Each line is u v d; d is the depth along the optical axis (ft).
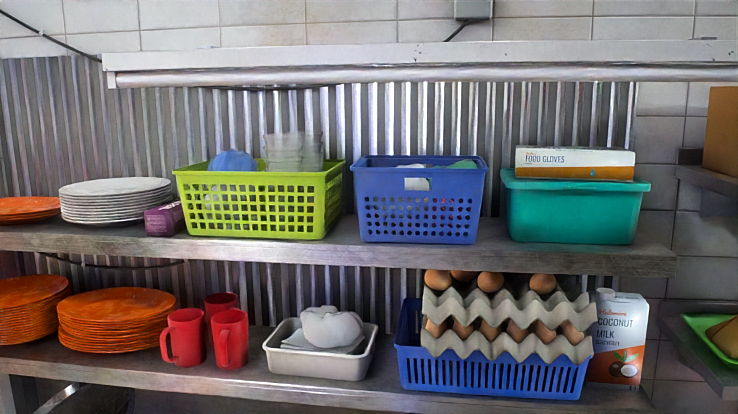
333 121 3.842
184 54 2.922
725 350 3.131
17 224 3.645
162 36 3.913
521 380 3.225
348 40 3.712
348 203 3.953
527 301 3.082
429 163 3.562
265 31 3.788
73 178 4.255
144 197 3.513
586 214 2.992
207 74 2.970
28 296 4.044
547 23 3.487
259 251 3.188
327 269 4.073
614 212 2.962
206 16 3.831
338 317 3.479
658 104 3.483
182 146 4.064
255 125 3.939
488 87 3.619
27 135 4.258
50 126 4.207
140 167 4.153
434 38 3.620
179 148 4.066
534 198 3.019
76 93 4.095
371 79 2.841
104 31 3.976
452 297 3.015
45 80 4.130
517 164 3.099
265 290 4.209
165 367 3.569
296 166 3.709
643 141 3.546
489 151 3.701
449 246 3.042
